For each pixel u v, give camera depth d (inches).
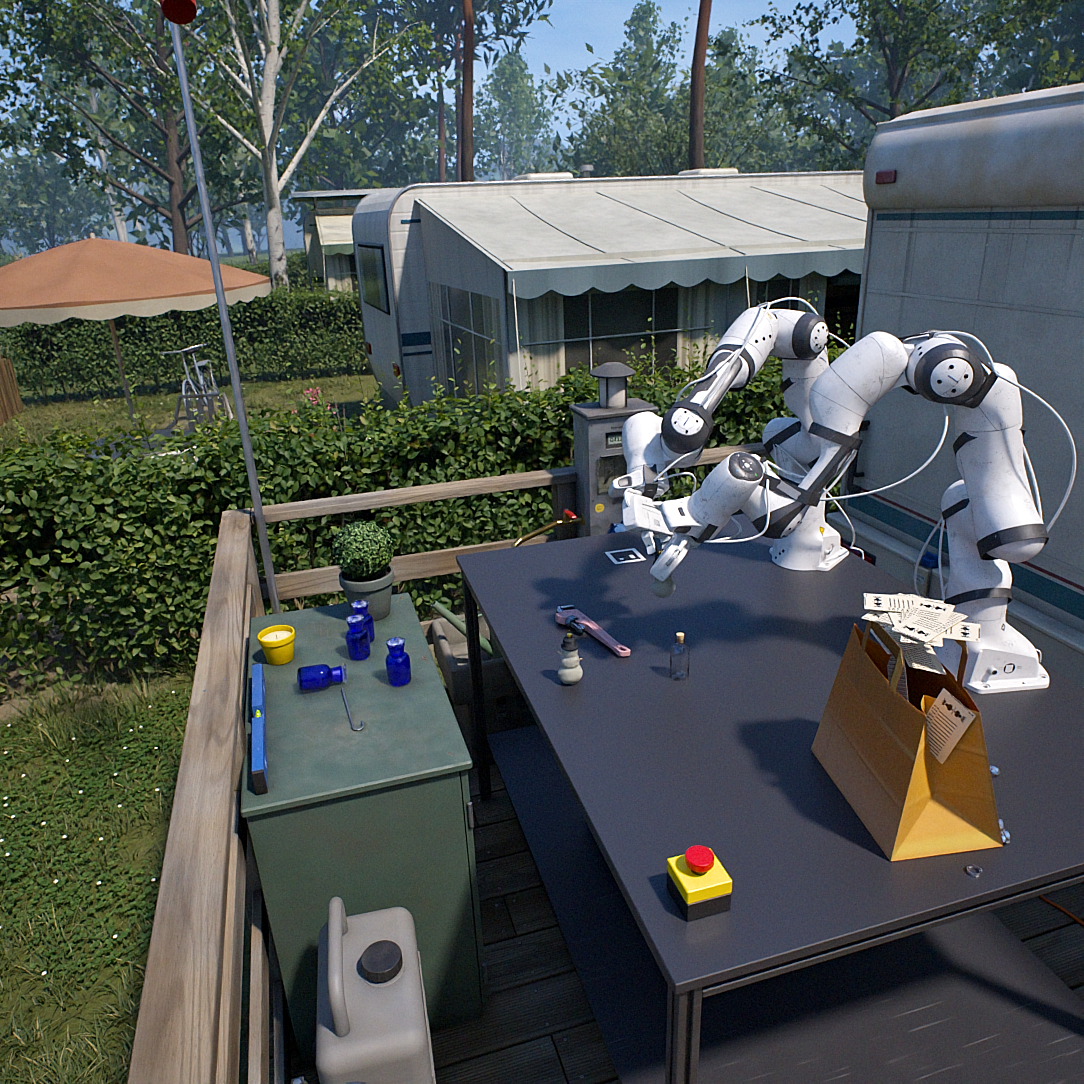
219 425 166.60
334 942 56.92
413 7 513.14
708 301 235.24
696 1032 43.18
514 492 181.81
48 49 914.96
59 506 154.46
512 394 193.53
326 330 502.25
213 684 66.10
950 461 105.18
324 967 60.21
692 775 55.88
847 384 58.09
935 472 108.00
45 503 160.29
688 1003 42.64
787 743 58.74
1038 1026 63.69
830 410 58.99
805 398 79.38
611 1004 67.26
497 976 80.73
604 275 213.11
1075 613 90.55
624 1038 64.42
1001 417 56.95
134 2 1189.34
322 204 1654.30
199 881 46.13
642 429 70.88
